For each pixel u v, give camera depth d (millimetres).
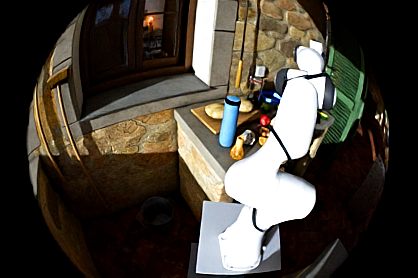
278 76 492
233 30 986
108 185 1209
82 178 1030
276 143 393
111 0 658
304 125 368
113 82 1045
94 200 1207
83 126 852
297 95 377
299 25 1185
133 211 1488
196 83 1189
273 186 383
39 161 651
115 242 1197
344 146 2557
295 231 1417
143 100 977
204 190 1107
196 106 1182
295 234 1390
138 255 1157
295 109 375
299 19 1134
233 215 726
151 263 1124
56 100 636
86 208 1196
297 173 1770
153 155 1286
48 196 679
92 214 1276
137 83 1130
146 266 1091
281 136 389
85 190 1100
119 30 905
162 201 1417
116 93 1019
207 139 936
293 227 1455
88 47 810
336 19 1062
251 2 883
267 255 575
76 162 939
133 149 1162
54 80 511
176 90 1091
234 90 1328
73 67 636
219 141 908
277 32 1145
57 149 790
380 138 3285
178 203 1626
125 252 1147
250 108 1100
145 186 1440
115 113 941
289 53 1361
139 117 1052
